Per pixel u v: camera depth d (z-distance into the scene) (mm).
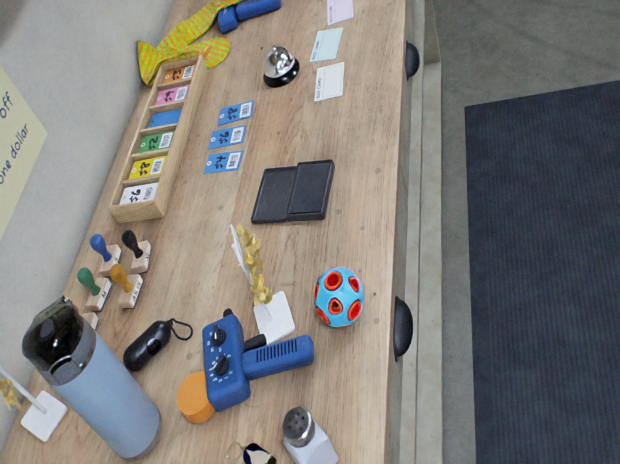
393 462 955
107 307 1148
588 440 1628
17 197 1119
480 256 2044
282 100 1323
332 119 1238
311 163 1169
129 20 1507
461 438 1743
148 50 1520
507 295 1932
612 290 1833
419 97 1939
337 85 1289
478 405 1776
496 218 2103
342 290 913
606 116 2193
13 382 988
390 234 1032
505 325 1880
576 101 2276
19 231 1119
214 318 1053
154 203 1212
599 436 1625
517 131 2288
